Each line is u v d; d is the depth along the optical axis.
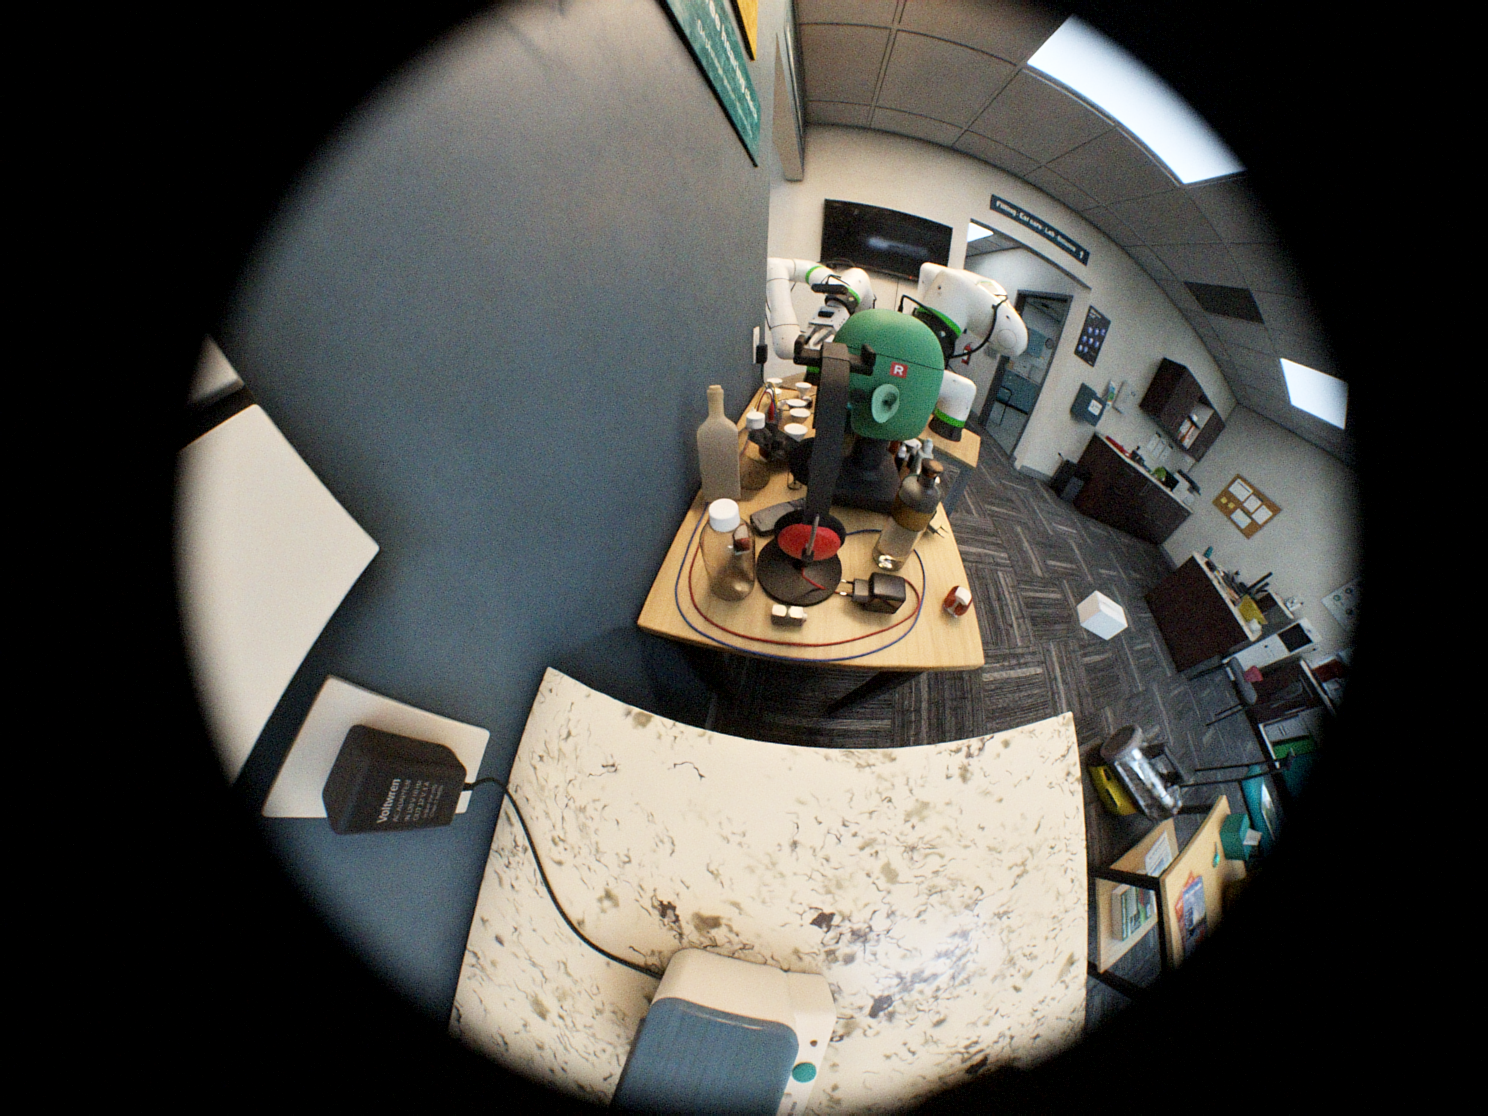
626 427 0.256
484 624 0.108
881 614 0.341
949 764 0.122
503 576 0.128
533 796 0.085
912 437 0.403
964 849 0.070
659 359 0.281
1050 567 1.333
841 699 0.747
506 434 0.116
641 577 0.339
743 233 0.380
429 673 0.060
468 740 0.069
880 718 0.851
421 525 0.064
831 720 0.860
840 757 0.137
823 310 0.693
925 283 0.548
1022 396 4.132
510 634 0.131
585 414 0.190
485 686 0.099
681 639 0.321
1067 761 0.088
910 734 0.790
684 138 0.095
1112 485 1.385
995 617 1.118
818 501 0.195
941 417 0.881
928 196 0.758
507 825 0.060
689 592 0.357
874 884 0.067
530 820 0.071
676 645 0.485
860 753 0.138
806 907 0.059
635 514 0.308
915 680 0.947
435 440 0.066
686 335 0.326
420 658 0.056
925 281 0.542
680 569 0.377
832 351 0.164
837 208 0.994
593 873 0.059
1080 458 1.798
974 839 0.074
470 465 0.093
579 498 0.206
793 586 0.357
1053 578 1.265
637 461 0.293
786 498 0.490
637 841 0.085
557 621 0.185
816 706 0.901
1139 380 0.845
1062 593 1.173
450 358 0.059
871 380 0.325
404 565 0.054
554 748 0.118
